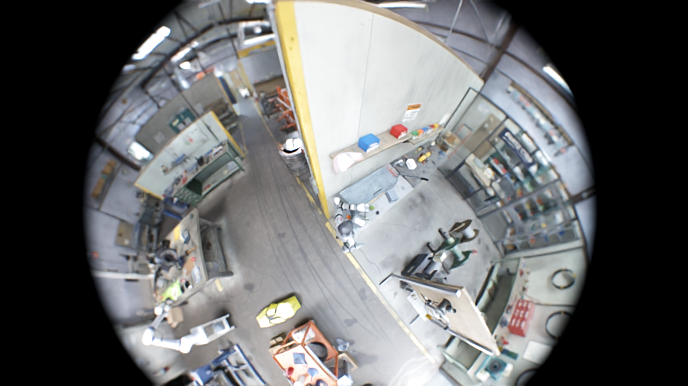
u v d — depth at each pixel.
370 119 0.906
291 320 1.655
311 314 1.726
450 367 0.892
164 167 1.466
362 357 1.361
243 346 1.285
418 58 0.512
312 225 2.400
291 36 0.229
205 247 1.901
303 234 2.324
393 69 0.556
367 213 1.600
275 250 2.178
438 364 1.084
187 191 1.992
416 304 1.374
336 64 0.417
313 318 1.696
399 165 1.904
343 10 0.184
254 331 1.476
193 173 1.966
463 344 1.083
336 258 2.154
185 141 1.621
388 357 1.328
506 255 1.880
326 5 0.153
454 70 0.719
